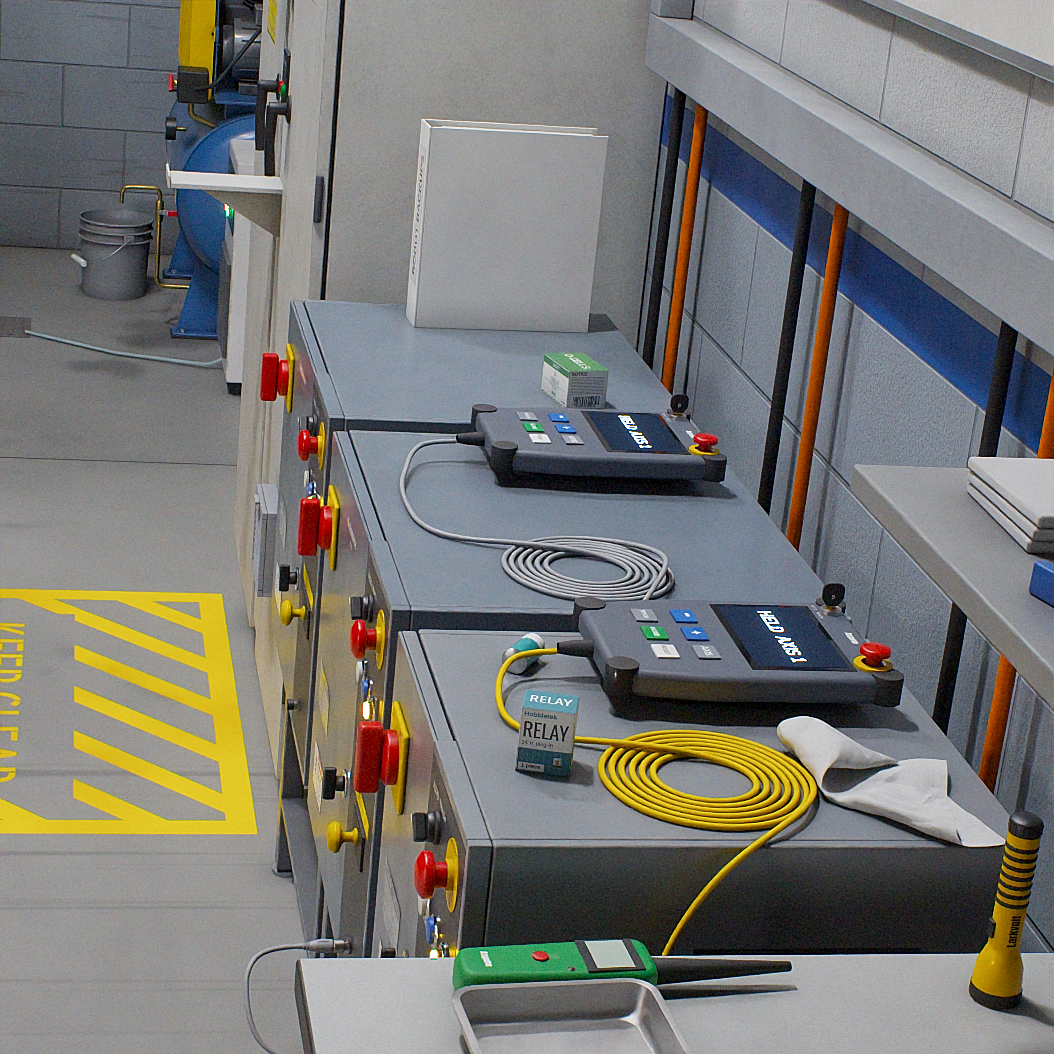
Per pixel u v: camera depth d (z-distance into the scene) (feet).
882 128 8.565
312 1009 5.690
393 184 11.580
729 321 10.462
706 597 8.085
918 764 6.837
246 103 21.546
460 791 6.460
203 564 16.707
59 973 11.311
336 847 8.279
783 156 9.176
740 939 6.410
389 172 11.556
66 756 13.563
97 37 24.552
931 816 6.465
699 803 6.492
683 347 11.225
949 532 5.266
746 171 10.262
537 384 10.436
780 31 9.834
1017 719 7.212
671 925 6.355
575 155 11.062
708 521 8.861
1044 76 7.041
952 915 6.506
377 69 11.370
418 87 11.435
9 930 11.648
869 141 8.296
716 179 10.733
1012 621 4.761
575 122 11.635
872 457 8.568
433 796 6.752
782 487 9.624
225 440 19.477
